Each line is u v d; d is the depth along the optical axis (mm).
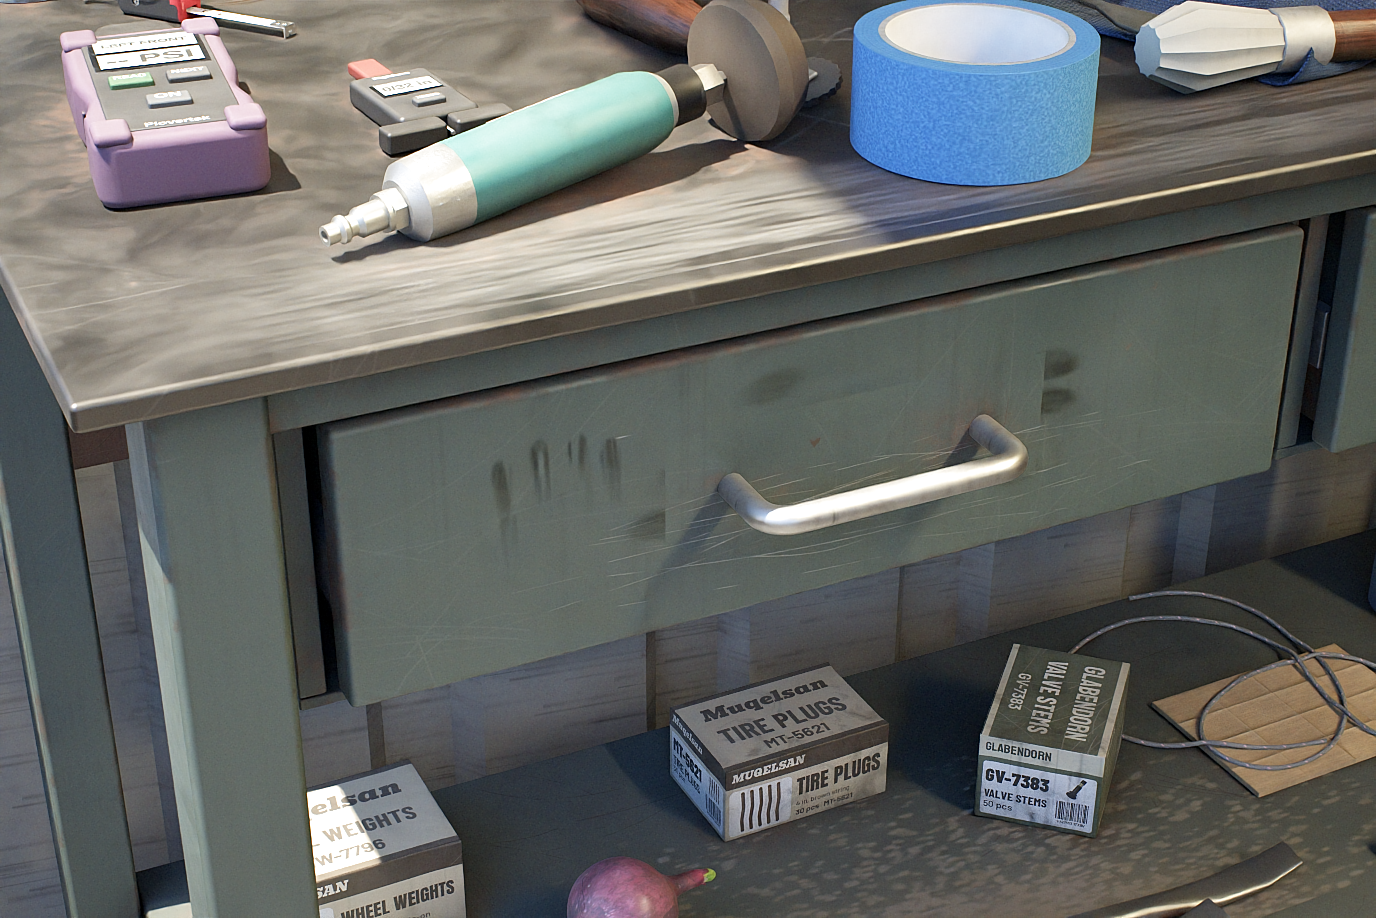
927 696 1707
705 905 1495
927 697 1706
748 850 1545
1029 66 896
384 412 841
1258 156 945
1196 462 1032
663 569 923
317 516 888
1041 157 912
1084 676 1606
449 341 796
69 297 819
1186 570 2019
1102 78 1030
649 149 912
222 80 935
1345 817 1576
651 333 866
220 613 825
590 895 1408
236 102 912
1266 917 1483
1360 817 1576
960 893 1505
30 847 1601
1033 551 1906
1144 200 908
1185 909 1477
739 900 1499
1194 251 975
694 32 952
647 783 1612
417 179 847
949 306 928
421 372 829
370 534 853
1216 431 1028
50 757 1408
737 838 1557
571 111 885
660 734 1664
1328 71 1024
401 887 1438
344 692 890
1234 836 1558
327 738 1672
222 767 856
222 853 874
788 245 861
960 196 905
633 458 891
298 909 903
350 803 1477
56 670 1381
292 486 855
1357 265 1025
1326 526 2057
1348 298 1036
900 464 954
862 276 898
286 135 964
